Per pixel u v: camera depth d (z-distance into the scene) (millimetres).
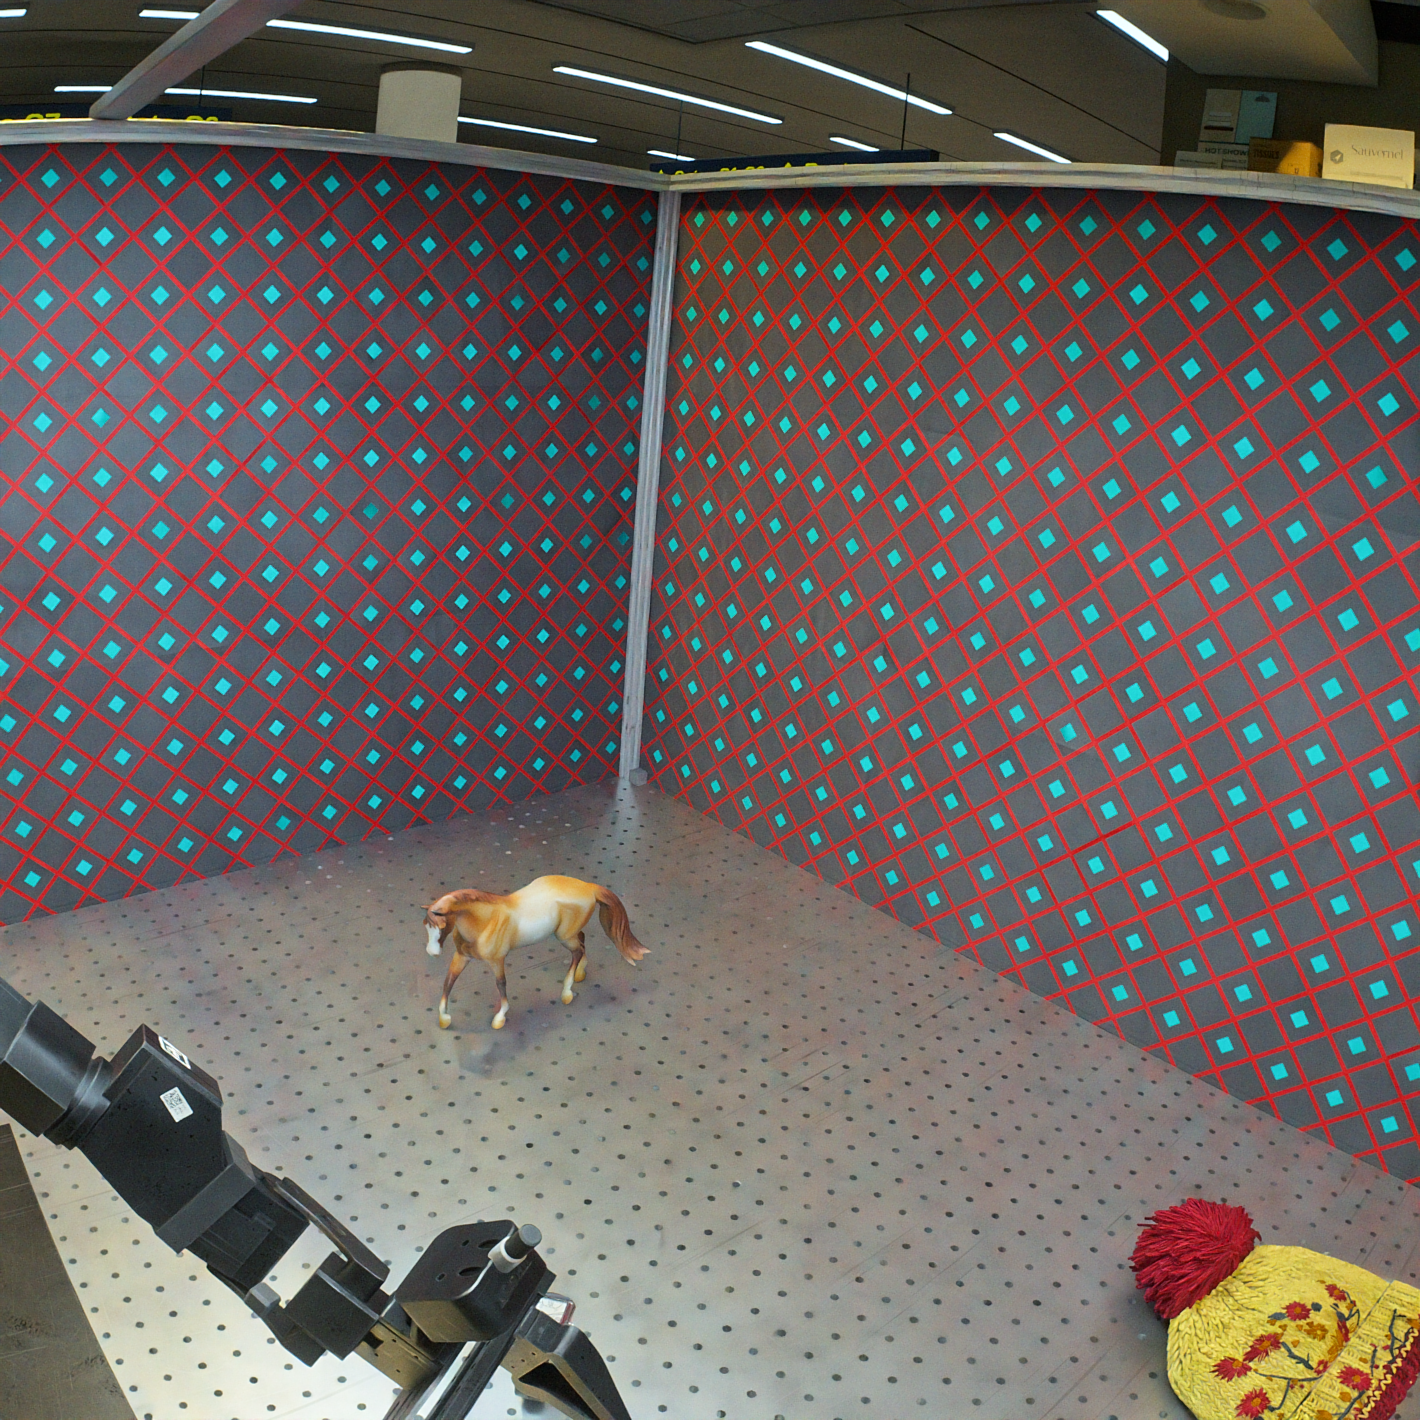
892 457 1109
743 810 1368
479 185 1116
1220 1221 676
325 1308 411
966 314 1012
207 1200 417
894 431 1101
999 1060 969
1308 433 791
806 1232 754
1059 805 1026
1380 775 789
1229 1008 916
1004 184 944
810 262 1143
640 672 1467
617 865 1276
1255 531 840
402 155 1031
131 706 1037
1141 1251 687
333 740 1209
